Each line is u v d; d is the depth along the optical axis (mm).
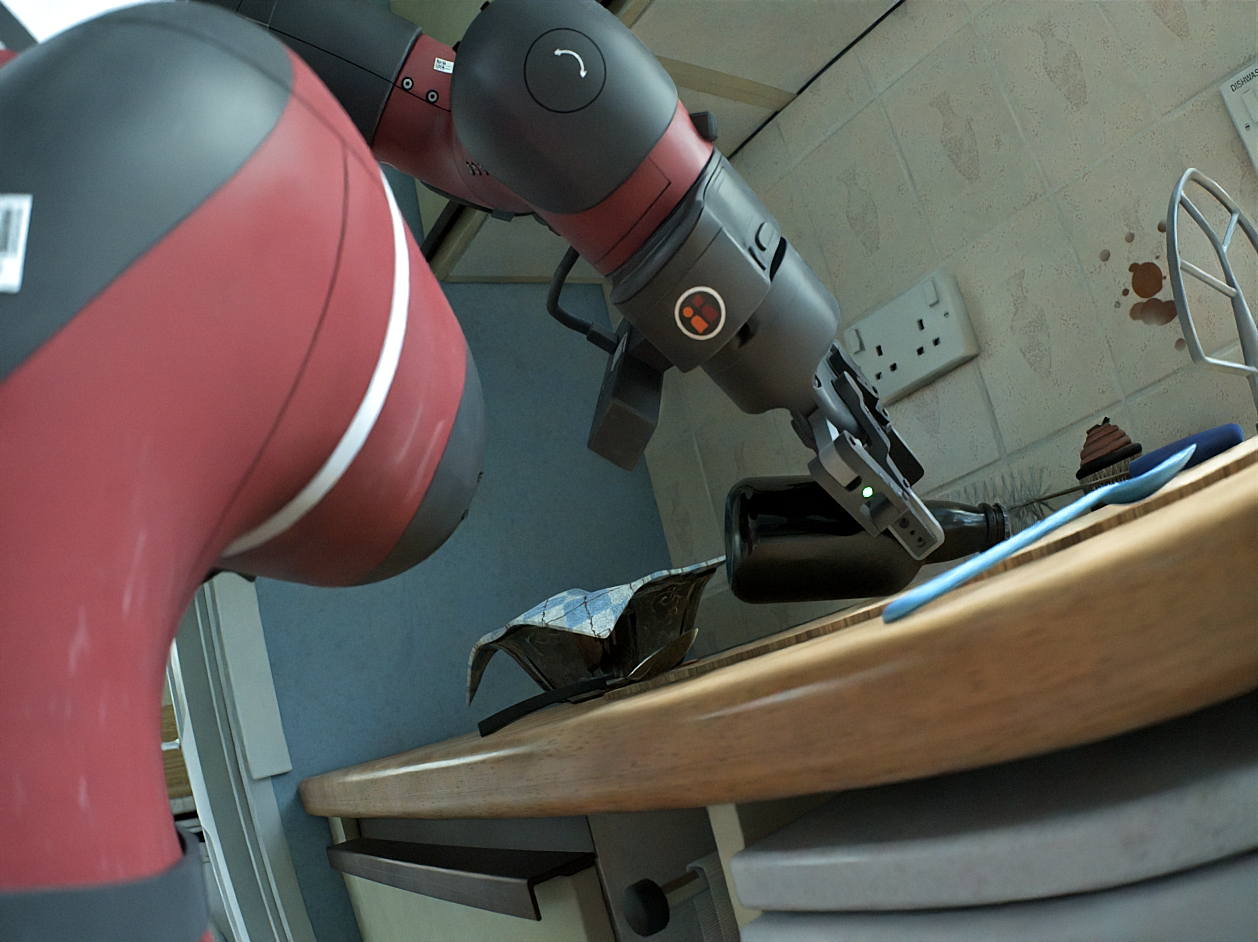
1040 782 240
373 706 938
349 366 207
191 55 145
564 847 465
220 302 156
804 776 253
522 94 354
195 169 145
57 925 104
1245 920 141
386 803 585
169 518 153
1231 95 532
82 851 117
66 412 122
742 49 866
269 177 166
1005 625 195
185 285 146
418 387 261
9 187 108
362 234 205
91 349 126
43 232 114
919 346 853
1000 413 820
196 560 172
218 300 155
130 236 132
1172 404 665
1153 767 197
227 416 165
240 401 168
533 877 415
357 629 953
